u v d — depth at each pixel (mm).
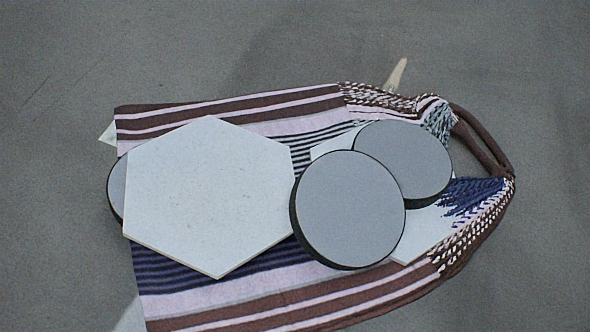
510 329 593
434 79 891
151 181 604
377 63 896
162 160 627
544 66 984
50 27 841
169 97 767
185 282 567
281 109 768
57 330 513
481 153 766
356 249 581
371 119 781
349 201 597
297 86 824
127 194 586
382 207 609
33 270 552
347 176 607
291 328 551
